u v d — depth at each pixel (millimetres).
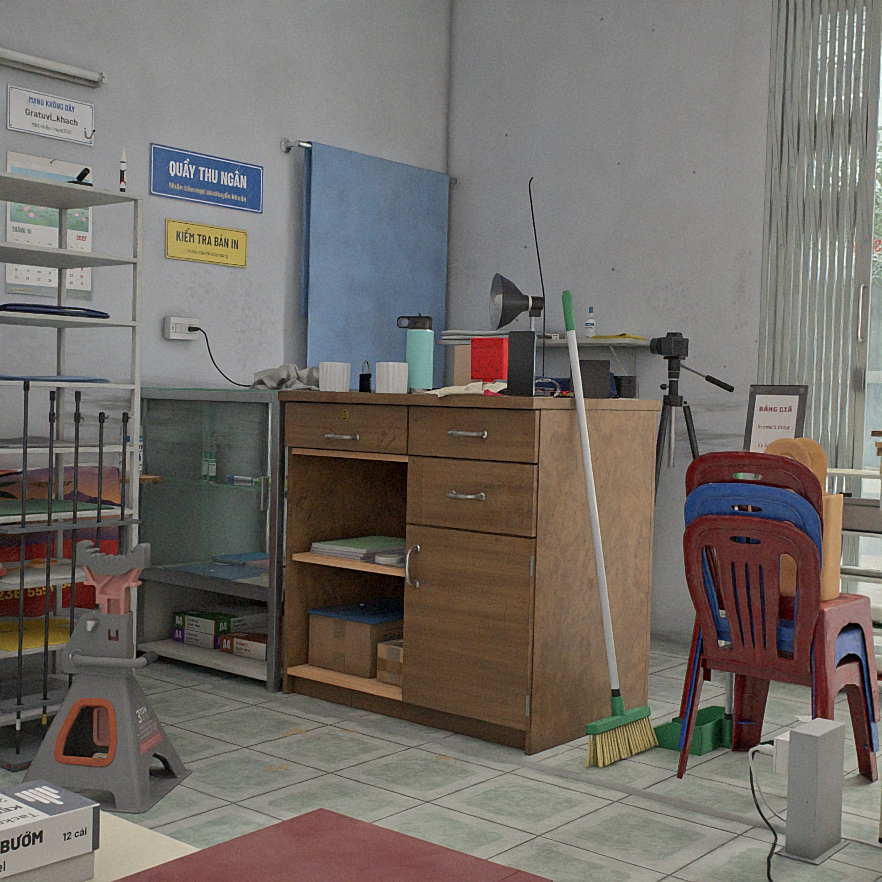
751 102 4397
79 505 3265
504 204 5093
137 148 4062
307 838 731
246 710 3484
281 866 687
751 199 4402
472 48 5187
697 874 2368
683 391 4584
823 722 2543
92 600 3704
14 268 3736
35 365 3810
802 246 4377
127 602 2771
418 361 3486
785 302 4322
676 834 2582
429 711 3362
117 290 4028
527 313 5027
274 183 4531
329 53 4715
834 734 2502
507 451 3122
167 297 4183
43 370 3832
